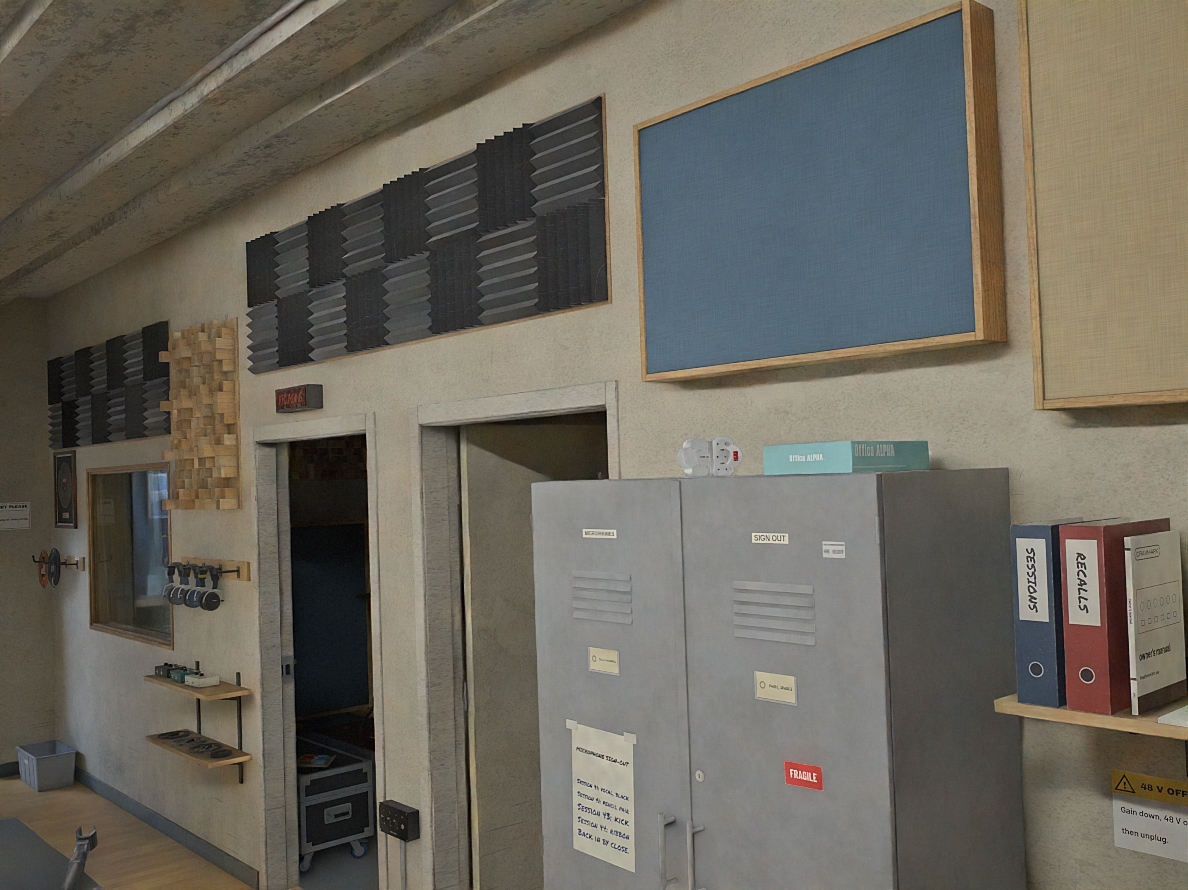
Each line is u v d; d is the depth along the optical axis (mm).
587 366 3273
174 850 5608
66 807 6439
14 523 7286
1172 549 1953
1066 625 1890
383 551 4166
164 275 5832
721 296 2744
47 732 7372
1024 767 2258
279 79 3389
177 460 5452
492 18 2992
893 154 2369
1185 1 1924
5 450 7272
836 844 2017
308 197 4598
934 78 2294
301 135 3940
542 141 3354
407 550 4037
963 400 2354
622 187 3152
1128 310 2002
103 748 6648
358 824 5330
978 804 2125
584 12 3142
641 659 2401
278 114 3877
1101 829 2141
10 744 7220
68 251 5729
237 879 5164
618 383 3172
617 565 2457
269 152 4127
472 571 4027
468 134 3724
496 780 4061
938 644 2054
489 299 3557
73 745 7097
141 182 4726
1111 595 1855
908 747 1974
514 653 4140
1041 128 2121
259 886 5013
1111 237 2023
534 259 3397
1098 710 1850
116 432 6364
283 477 5084
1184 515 2022
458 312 3704
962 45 2245
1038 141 2126
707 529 2251
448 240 3757
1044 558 1918
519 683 4149
